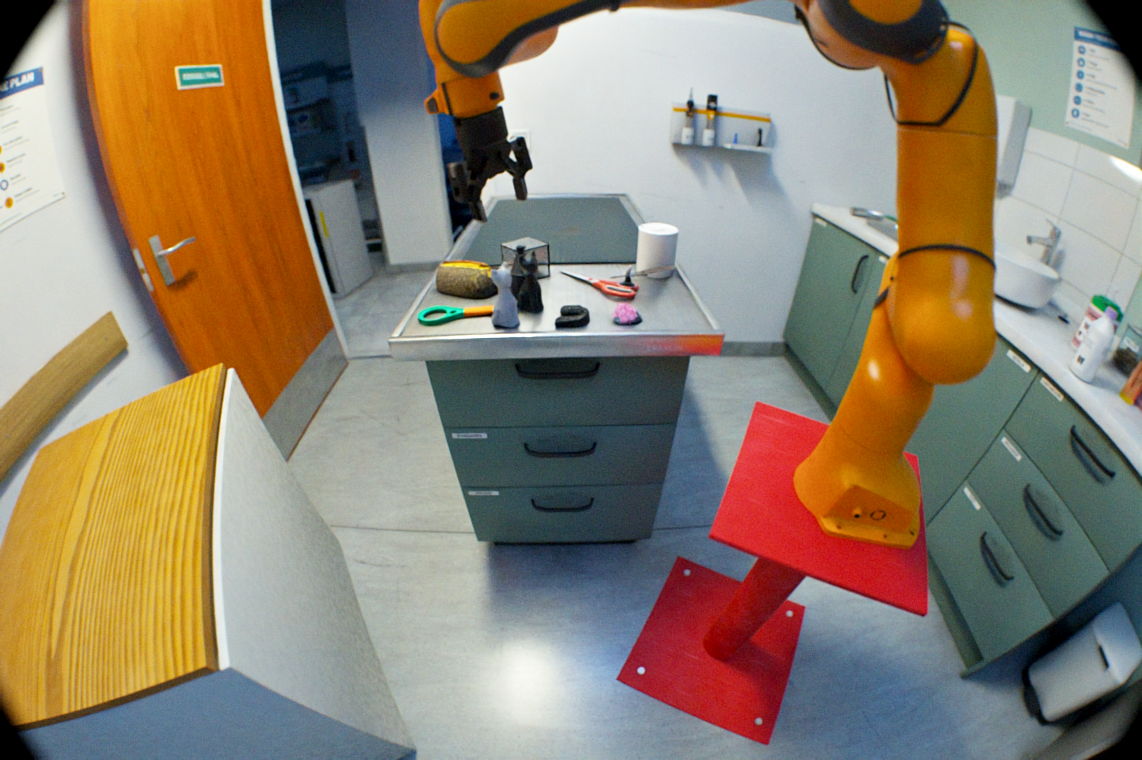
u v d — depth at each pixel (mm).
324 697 531
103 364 790
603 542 1319
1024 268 755
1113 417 452
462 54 339
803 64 1289
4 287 431
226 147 1088
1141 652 352
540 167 1606
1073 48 471
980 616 790
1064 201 778
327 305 1954
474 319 756
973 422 911
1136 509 371
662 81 1382
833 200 1663
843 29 227
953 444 989
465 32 318
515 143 576
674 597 1155
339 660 701
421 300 822
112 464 533
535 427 906
